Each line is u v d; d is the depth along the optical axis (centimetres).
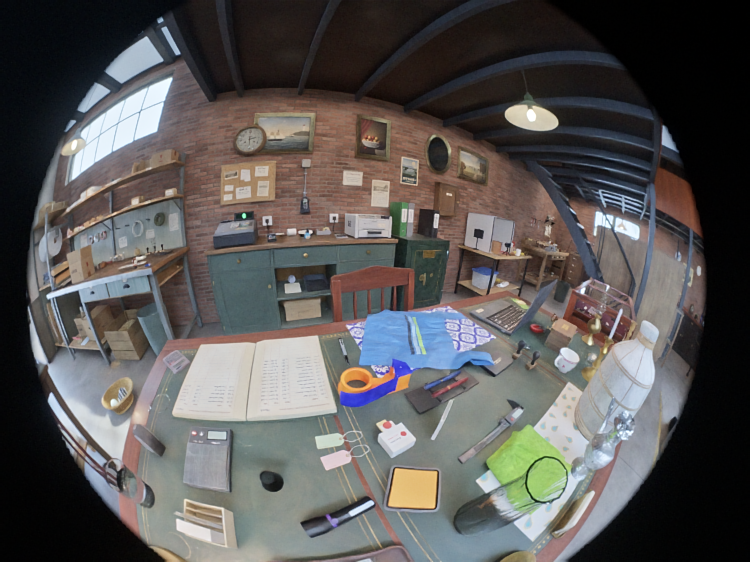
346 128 182.5
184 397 34.2
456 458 30.1
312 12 41.4
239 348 56.4
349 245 182.8
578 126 92.2
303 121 163.3
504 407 40.5
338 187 204.9
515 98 109.7
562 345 55.3
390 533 16.5
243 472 24.0
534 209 355.6
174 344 52.9
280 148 166.8
